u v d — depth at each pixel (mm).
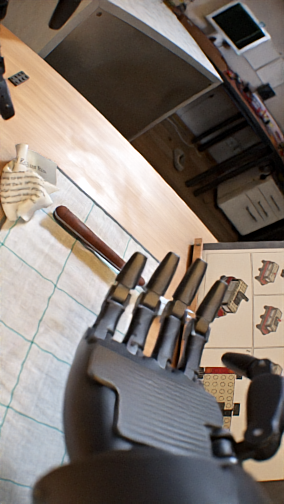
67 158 349
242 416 294
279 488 221
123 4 405
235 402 308
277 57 2152
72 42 435
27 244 269
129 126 824
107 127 437
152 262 397
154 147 2248
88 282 307
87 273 310
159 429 109
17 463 181
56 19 152
